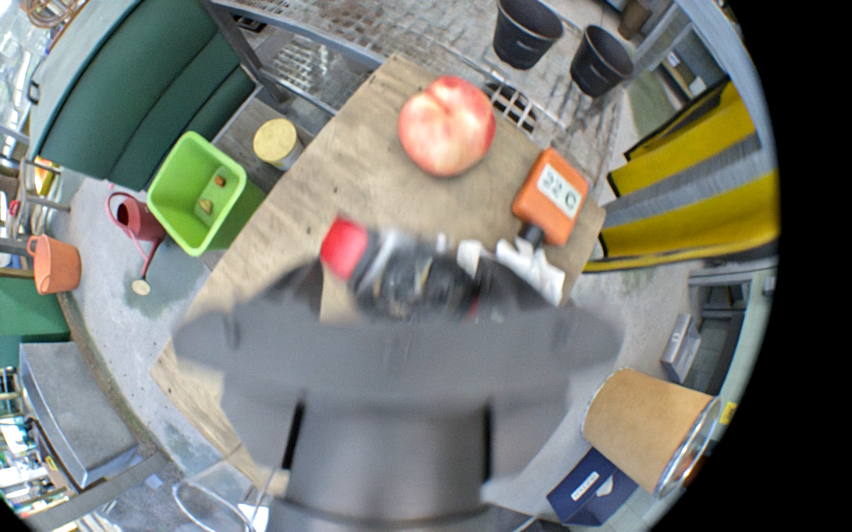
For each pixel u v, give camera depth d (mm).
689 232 156
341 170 292
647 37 690
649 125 820
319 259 131
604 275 790
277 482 233
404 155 284
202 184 622
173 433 970
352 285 112
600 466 442
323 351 52
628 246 313
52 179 1564
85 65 276
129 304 1143
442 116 204
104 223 1280
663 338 608
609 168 858
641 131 832
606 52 297
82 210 1360
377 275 108
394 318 56
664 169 242
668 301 643
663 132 261
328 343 54
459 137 203
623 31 878
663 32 170
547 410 50
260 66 930
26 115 1705
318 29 470
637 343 666
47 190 1551
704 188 94
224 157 475
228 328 58
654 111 817
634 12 672
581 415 672
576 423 668
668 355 531
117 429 939
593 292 791
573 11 1025
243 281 288
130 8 279
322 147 301
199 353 54
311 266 119
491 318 51
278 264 285
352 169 290
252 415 67
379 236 109
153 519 828
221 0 563
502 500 641
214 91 601
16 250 1037
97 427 823
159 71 426
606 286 778
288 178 301
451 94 208
